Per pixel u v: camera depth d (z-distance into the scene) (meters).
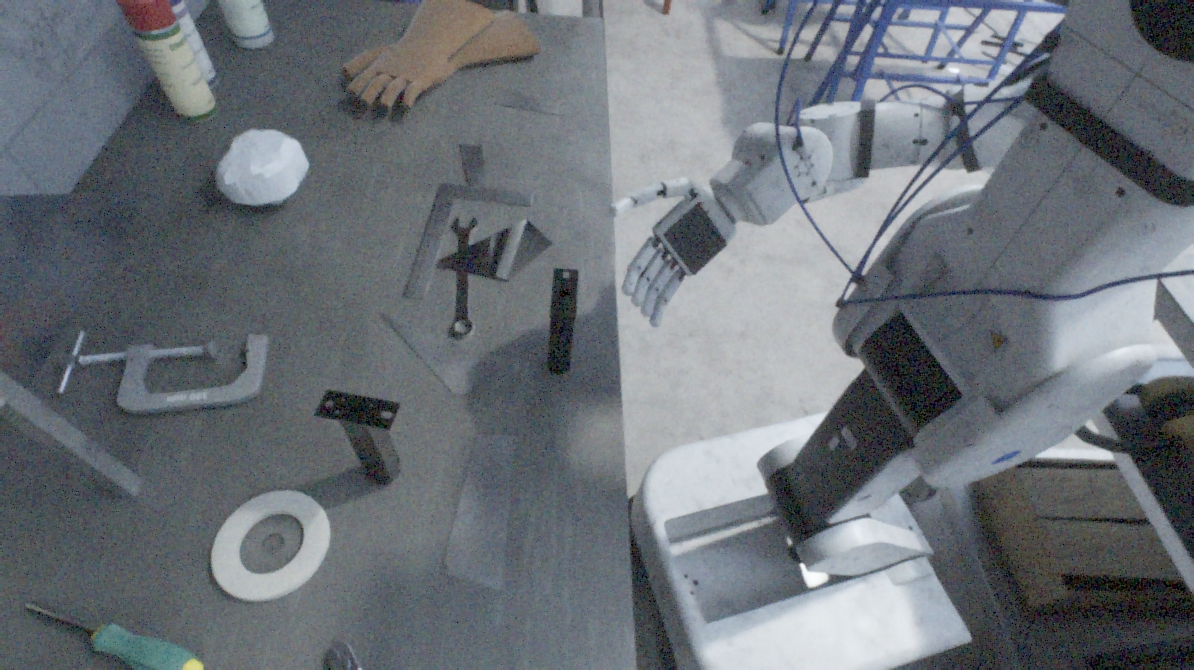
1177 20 0.349
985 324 0.585
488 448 0.739
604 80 1.238
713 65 3.016
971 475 0.663
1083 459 1.405
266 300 0.847
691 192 0.721
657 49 3.066
